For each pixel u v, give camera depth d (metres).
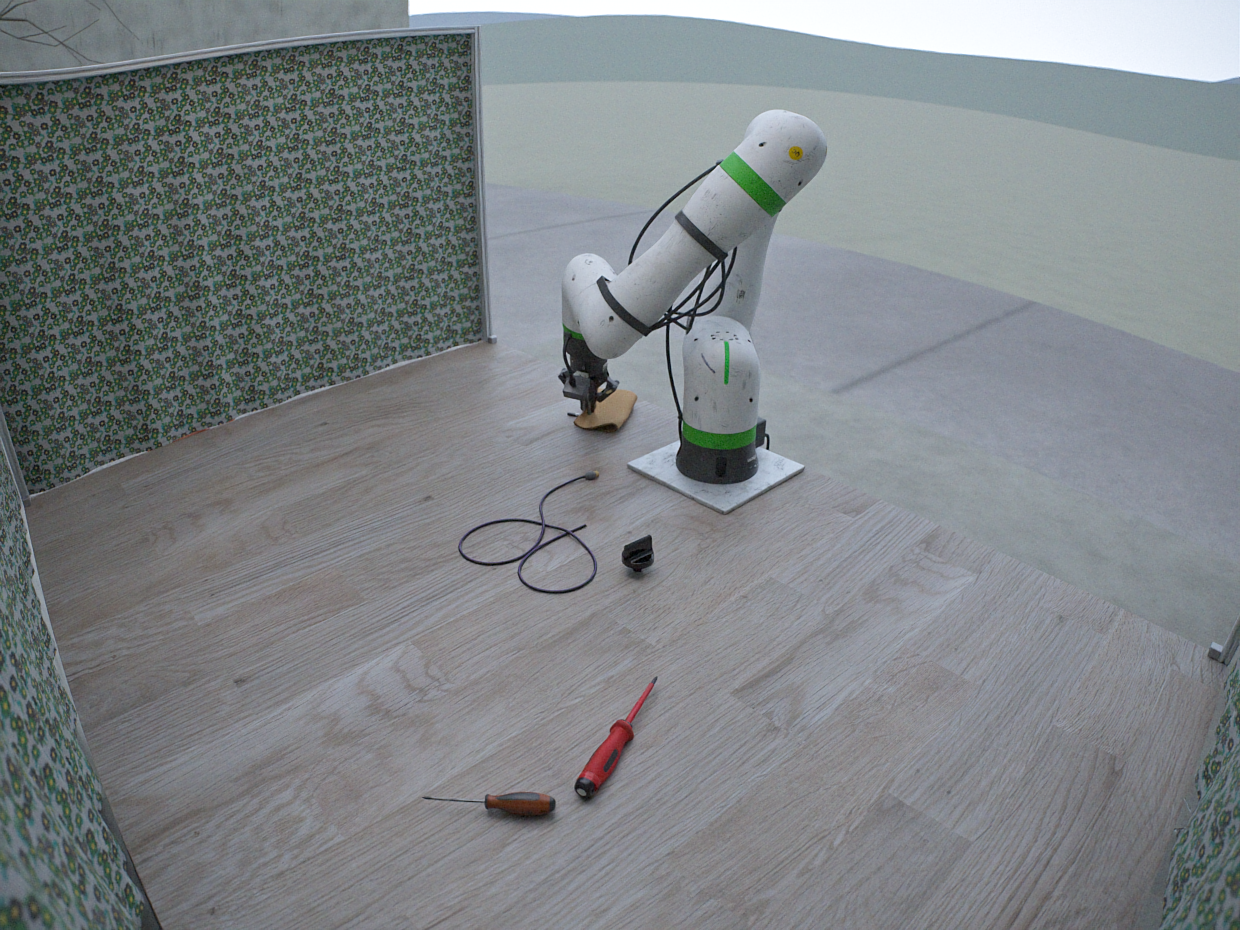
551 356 4.088
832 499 1.418
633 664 1.045
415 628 1.105
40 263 1.283
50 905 0.353
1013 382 3.884
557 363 3.999
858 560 1.250
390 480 1.482
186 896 0.684
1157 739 0.857
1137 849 0.715
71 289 1.358
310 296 1.782
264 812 0.802
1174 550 2.476
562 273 5.602
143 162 1.363
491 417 1.726
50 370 1.374
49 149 1.214
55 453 1.437
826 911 0.706
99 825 0.669
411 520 1.358
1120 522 2.656
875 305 5.012
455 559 1.257
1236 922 0.397
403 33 1.625
